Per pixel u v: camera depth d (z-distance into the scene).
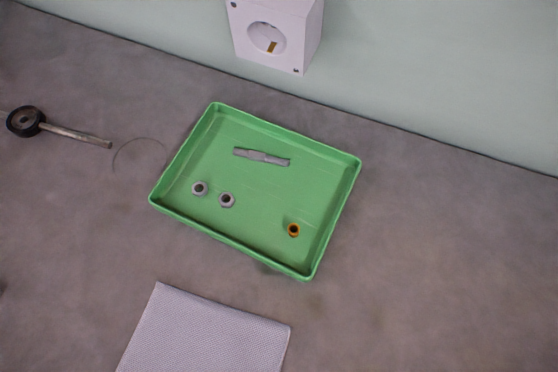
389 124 0.477
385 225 0.418
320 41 0.401
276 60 0.376
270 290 0.395
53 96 0.514
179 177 0.450
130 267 0.413
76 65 0.535
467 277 0.392
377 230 0.416
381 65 0.396
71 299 0.402
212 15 0.437
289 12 0.317
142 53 0.539
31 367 0.379
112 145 0.475
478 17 0.309
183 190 0.443
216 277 0.404
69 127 0.492
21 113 0.491
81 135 0.473
